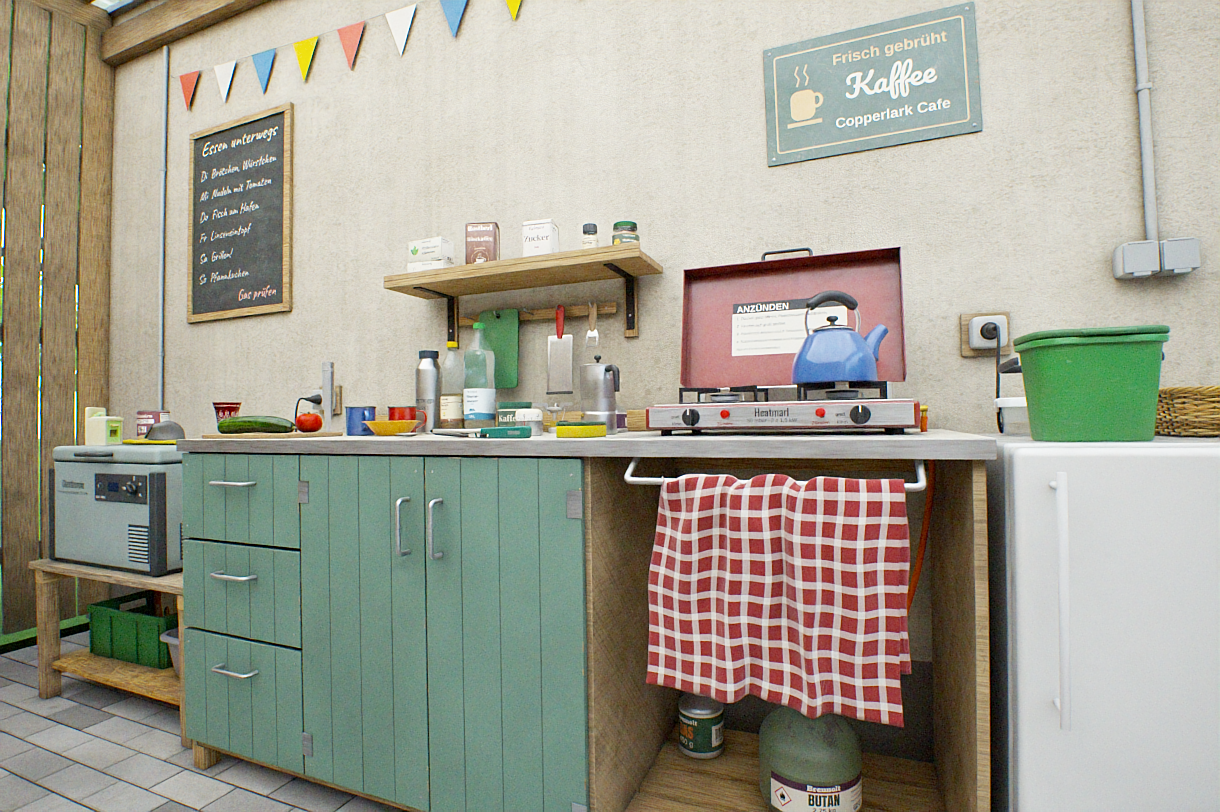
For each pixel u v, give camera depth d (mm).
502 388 1875
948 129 1414
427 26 2011
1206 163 1230
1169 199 1254
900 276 1289
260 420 1533
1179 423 968
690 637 971
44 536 2424
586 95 1781
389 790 1257
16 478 2343
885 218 1468
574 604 1100
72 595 2508
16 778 1460
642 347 1702
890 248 1296
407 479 1249
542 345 1824
